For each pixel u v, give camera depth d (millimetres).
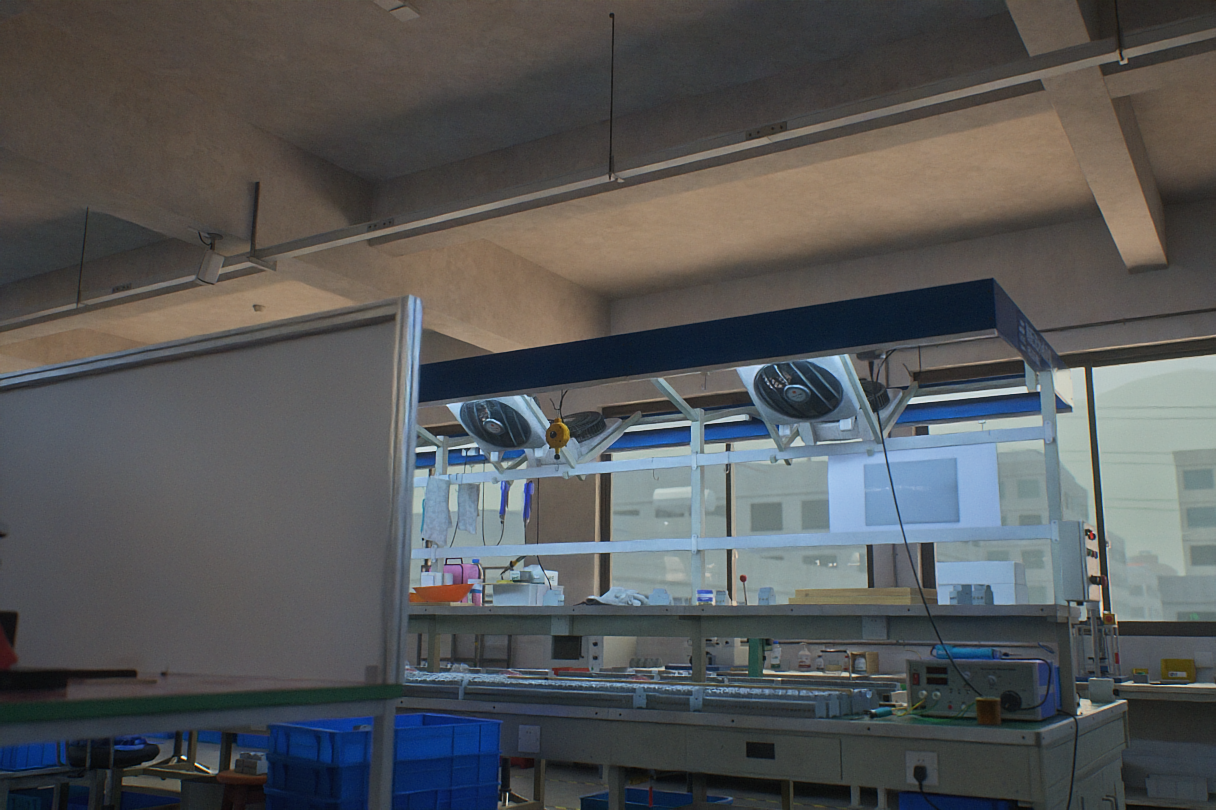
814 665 7388
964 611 3502
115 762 4210
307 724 3390
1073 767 3151
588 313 8483
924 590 3842
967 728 2934
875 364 7535
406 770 3157
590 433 4906
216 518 2799
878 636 3789
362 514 2537
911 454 3866
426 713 3922
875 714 3213
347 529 2553
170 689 2053
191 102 5451
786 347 3521
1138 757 6289
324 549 2581
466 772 3303
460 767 3285
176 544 2863
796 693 3332
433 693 3932
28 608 3153
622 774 3608
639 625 4326
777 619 4029
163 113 5303
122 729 1817
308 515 2628
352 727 3498
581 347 3948
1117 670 6424
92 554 3041
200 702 1939
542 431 4460
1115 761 4008
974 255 7305
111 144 5042
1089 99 4573
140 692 1950
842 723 3112
